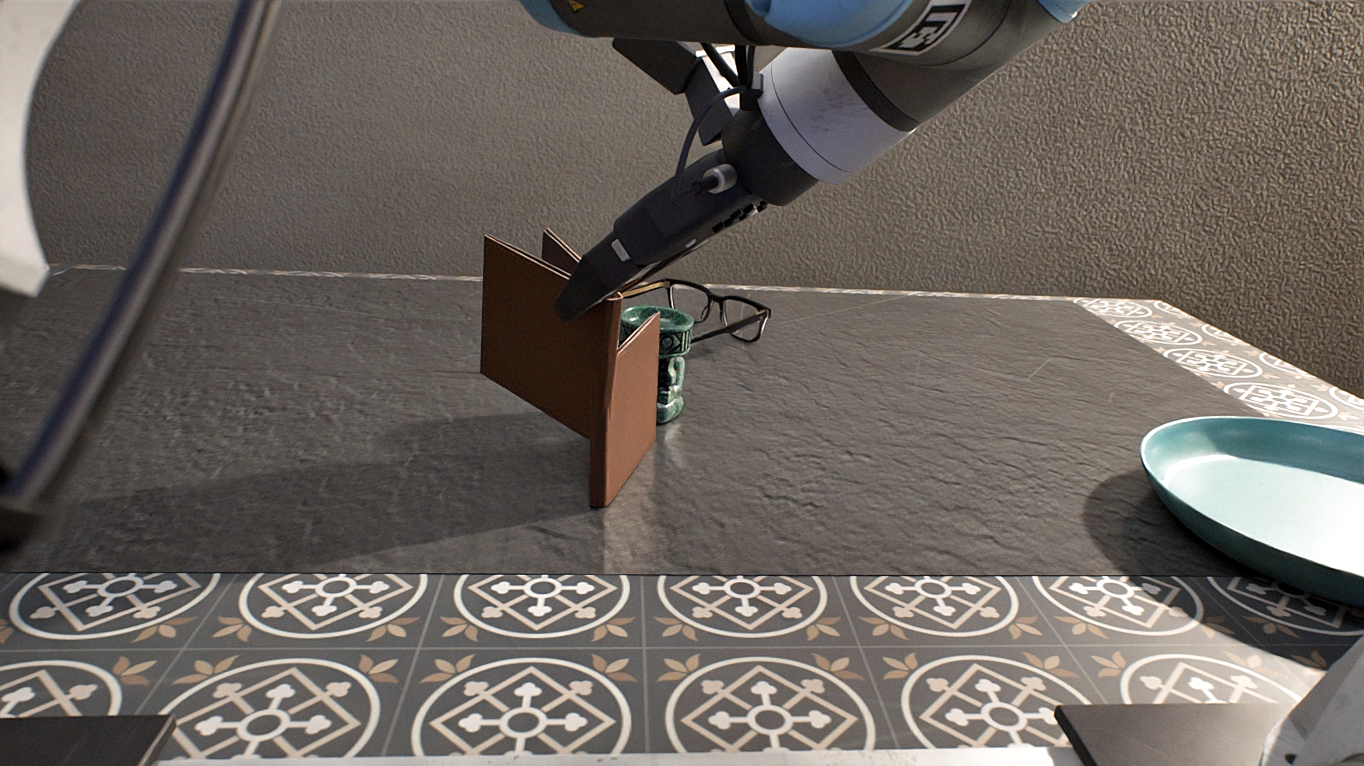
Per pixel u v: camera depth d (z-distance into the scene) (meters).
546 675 0.416
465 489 0.577
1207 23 1.139
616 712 0.396
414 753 0.367
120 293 0.114
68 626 0.430
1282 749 0.293
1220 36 1.145
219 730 0.373
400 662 0.419
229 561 0.487
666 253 0.438
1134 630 0.474
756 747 0.380
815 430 0.697
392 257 1.159
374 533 0.522
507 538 0.525
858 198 1.180
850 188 1.175
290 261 1.151
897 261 1.212
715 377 0.794
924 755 0.323
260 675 0.405
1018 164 1.181
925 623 0.470
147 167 1.100
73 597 0.451
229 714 0.382
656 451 0.646
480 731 0.380
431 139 1.115
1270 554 0.503
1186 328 1.034
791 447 0.665
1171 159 1.194
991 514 0.584
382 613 0.453
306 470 0.590
